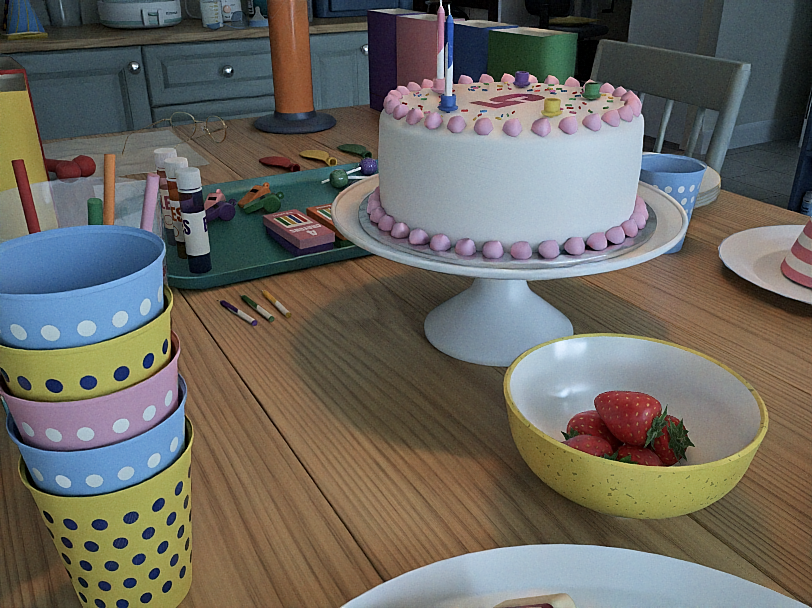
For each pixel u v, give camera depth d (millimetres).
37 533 441
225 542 432
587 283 751
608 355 514
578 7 6186
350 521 447
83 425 316
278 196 945
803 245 740
